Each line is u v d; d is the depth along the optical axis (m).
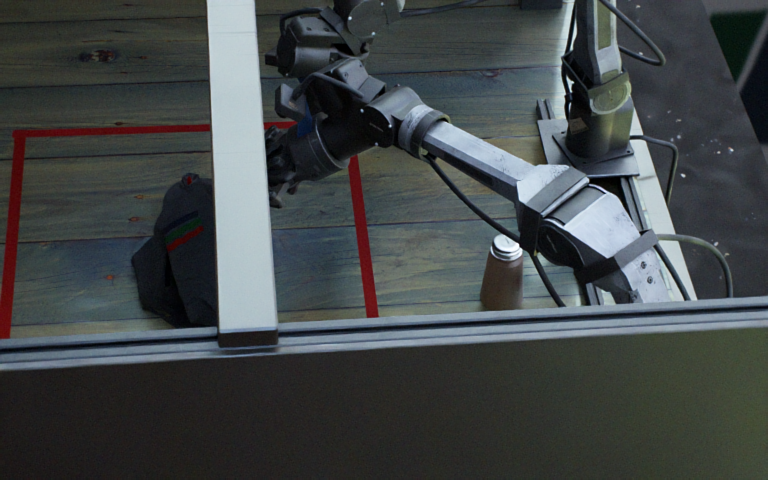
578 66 2.299
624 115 2.340
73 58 2.548
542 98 2.510
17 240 2.258
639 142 2.446
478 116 2.475
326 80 1.947
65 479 1.054
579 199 1.802
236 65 1.167
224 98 1.140
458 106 2.491
